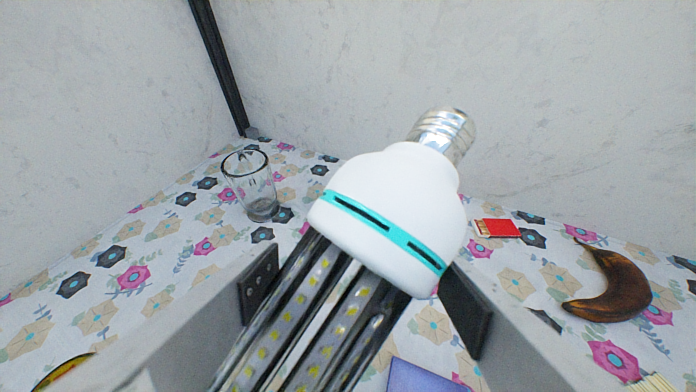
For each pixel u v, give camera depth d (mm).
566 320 300
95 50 343
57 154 345
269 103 545
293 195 479
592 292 323
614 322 281
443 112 85
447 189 69
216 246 398
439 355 278
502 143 364
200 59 483
